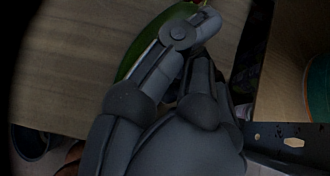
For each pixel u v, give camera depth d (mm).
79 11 55
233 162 52
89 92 83
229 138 52
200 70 56
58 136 348
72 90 69
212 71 60
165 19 96
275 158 162
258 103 226
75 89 71
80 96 76
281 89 254
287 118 265
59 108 60
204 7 52
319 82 258
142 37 87
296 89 277
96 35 78
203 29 50
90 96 84
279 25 244
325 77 249
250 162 1351
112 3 80
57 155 366
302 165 137
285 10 252
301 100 286
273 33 237
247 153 167
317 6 320
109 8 79
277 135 169
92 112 87
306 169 118
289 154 152
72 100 70
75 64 67
